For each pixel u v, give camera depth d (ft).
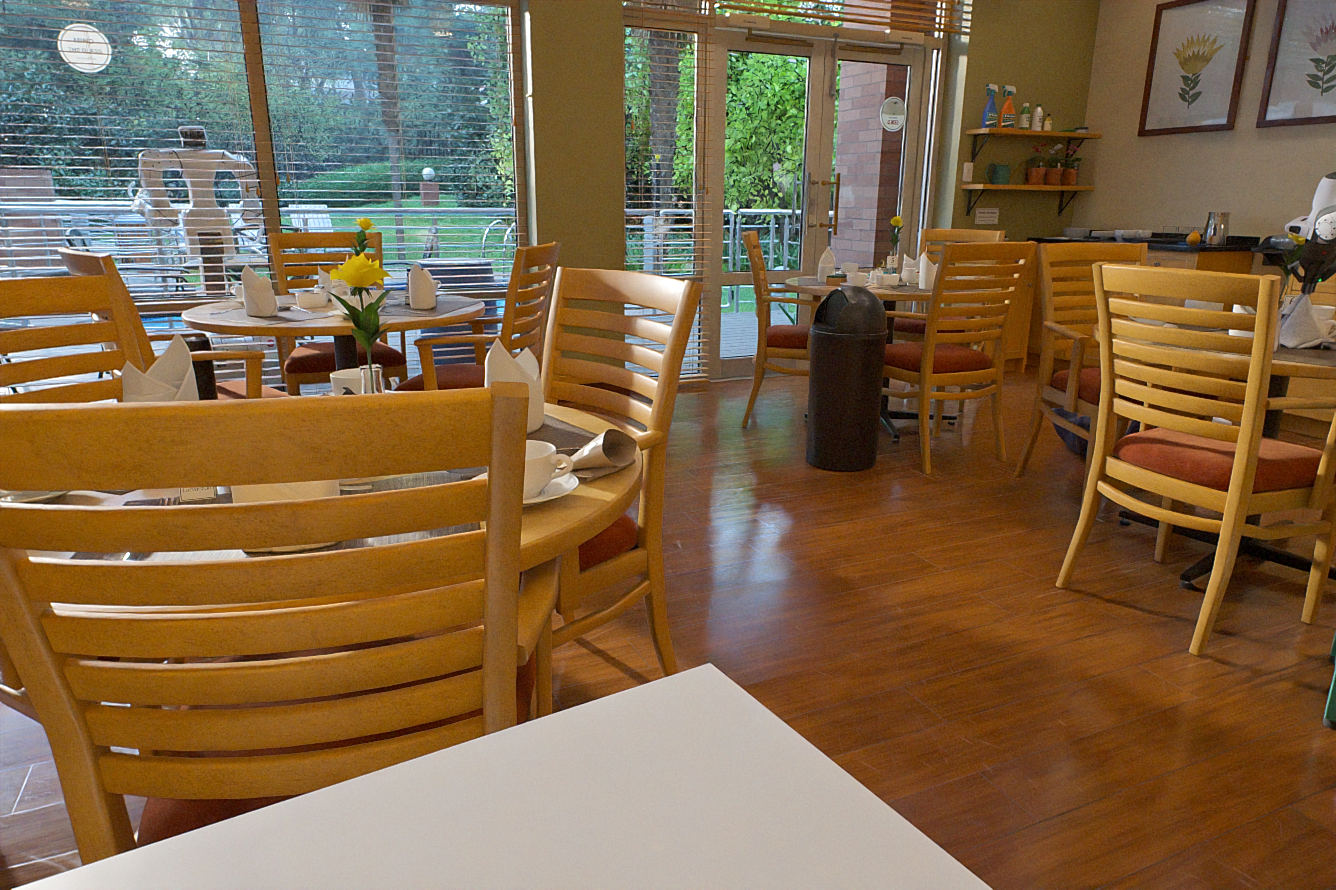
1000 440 12.354
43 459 2.151
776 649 7.184
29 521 2.278
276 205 13.725
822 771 1.196
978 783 5.548
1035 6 18.074
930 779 5.582
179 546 2.319
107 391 5.630
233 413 2.131
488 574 2.646
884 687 6.635
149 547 2.315
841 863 1.030
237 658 3.983
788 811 1.117
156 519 2.268
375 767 2.790
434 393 2.315
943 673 6.838
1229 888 4.712
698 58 15.592
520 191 15.251
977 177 18.567
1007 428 14.266
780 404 15.822
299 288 12.591
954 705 6.405
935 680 6.738
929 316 11.459
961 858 4.913
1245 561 9.028
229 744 2.658
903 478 11.647
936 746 5.921
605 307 15.798
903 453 12.804
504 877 1.005
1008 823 5.192
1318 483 7.064
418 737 2.830
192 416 2.114
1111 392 7.847
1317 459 7.283
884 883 1.000
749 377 18.131
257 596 2.433
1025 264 11.652
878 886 0.996
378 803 1.126
